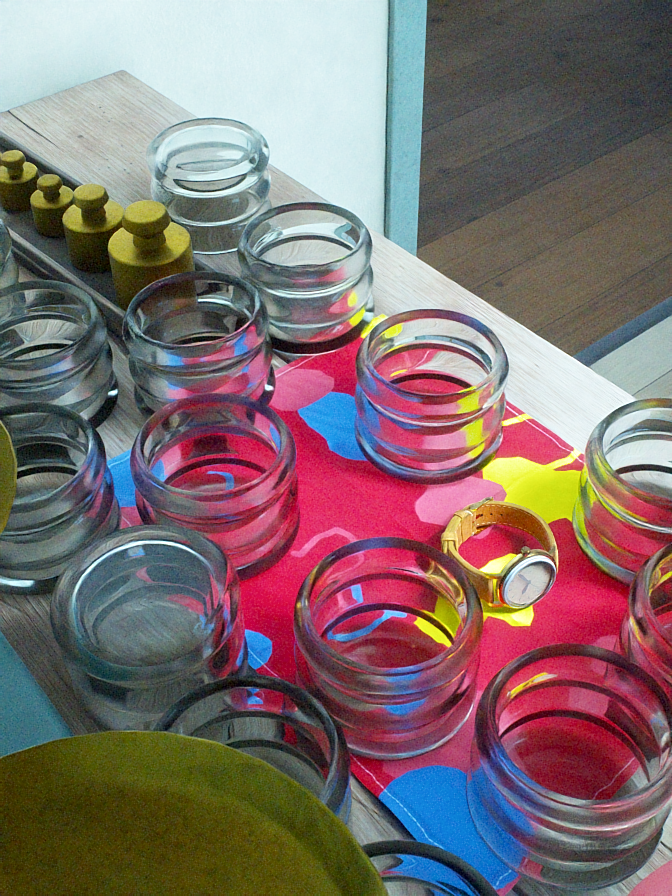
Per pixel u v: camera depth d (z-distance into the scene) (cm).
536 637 61.4
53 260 85.0
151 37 112.1
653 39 305.6
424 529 67.0
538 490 69.2
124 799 39.9
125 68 112.1
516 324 80.7
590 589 63.8
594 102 281.7
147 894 37.9
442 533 64.1
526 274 231.5
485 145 267.8
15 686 53.9
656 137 269.3
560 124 274.2
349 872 37.0
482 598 62.2
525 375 76.8
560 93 285.2
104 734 40.0
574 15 316.8
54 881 38.2
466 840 53.3
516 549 65.9
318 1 122.8
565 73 292.6
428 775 55.4
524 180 256.7
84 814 39.6
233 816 39.4
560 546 66.0
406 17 130.2
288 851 38.4
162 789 40.1
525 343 79.2
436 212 248.1
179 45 114.6
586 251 236.9
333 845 37.6
